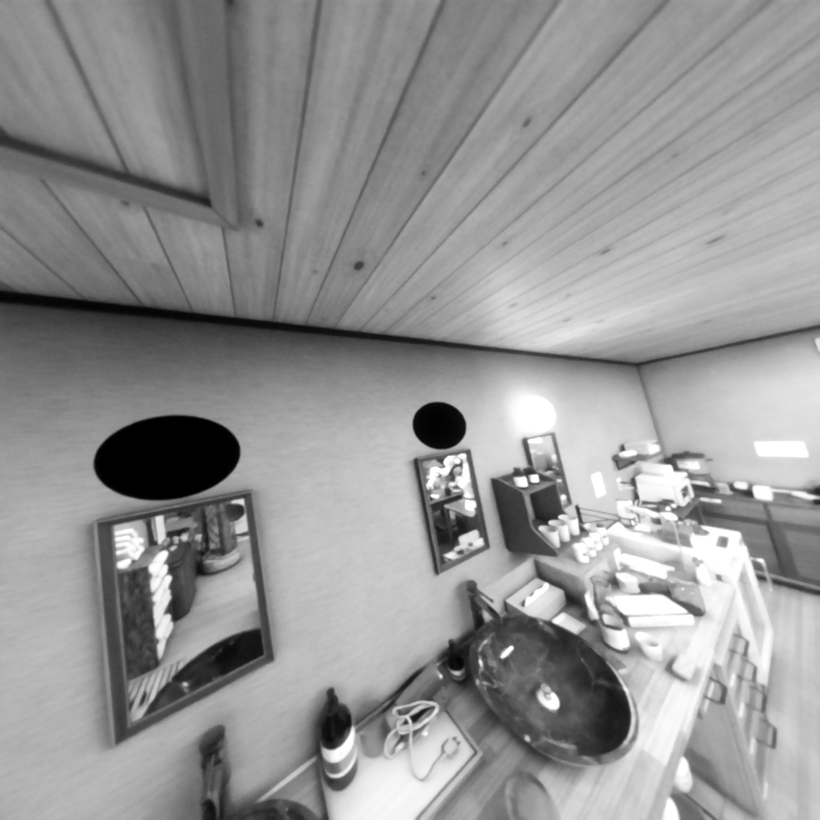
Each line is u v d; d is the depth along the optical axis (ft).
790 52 0.963
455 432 3.269
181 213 1.290
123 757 1.673
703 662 2.608
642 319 3.918
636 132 1.188
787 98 1.116
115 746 1.607
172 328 2.236
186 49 0.766
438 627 3.001
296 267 1.857
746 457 6.735
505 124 1.096
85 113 0.914
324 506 2.604
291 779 2.062
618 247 2.046
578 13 0.810
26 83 0.828
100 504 1.829
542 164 1.291
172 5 0.714
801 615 4.989
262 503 2.334
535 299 2.817
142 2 0.704
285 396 2.611
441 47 0.850
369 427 3.030
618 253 2.128
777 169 1.477
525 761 2.014
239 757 1.949
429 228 1.629
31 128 0.939
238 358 2.457
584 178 1.396
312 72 0.875
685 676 2.434
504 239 1.807
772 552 5.824
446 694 2.431
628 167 1.360
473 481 3.624
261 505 2.328
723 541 4.262
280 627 2.230
